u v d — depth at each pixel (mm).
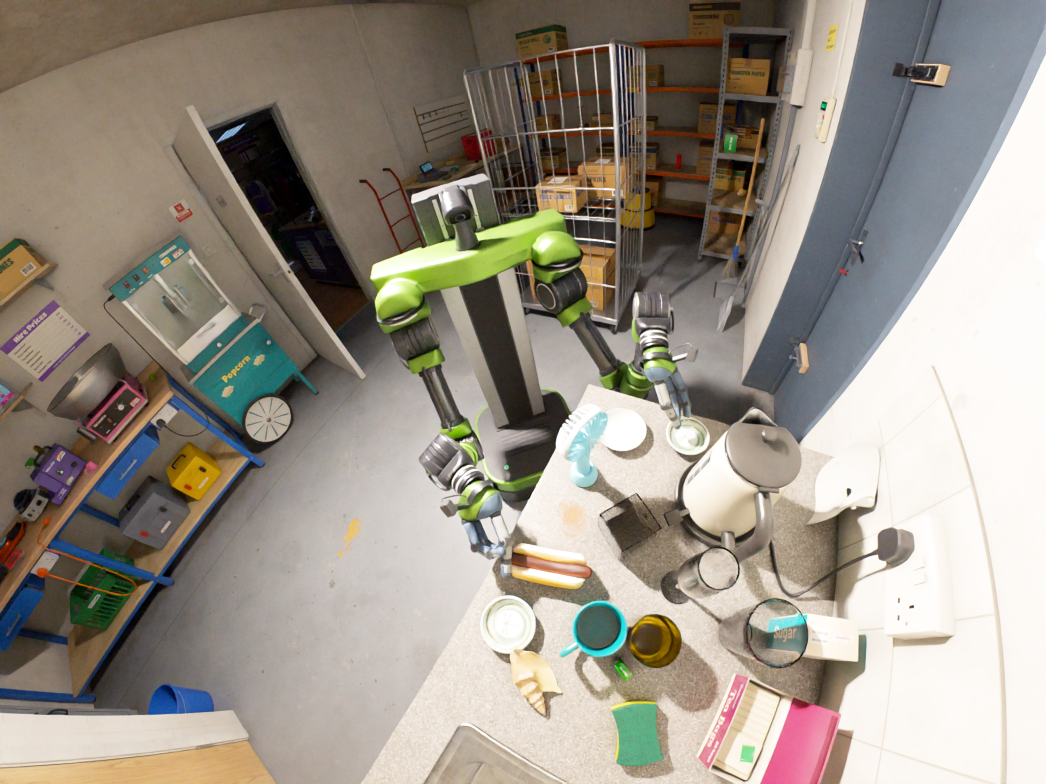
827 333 1084
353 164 2449
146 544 1468
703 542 506
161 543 1428
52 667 775
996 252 201
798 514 494
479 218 832
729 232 2726
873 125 622
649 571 501
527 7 2467
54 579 984
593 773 311
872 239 780
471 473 560
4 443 774
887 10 383
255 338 1820
